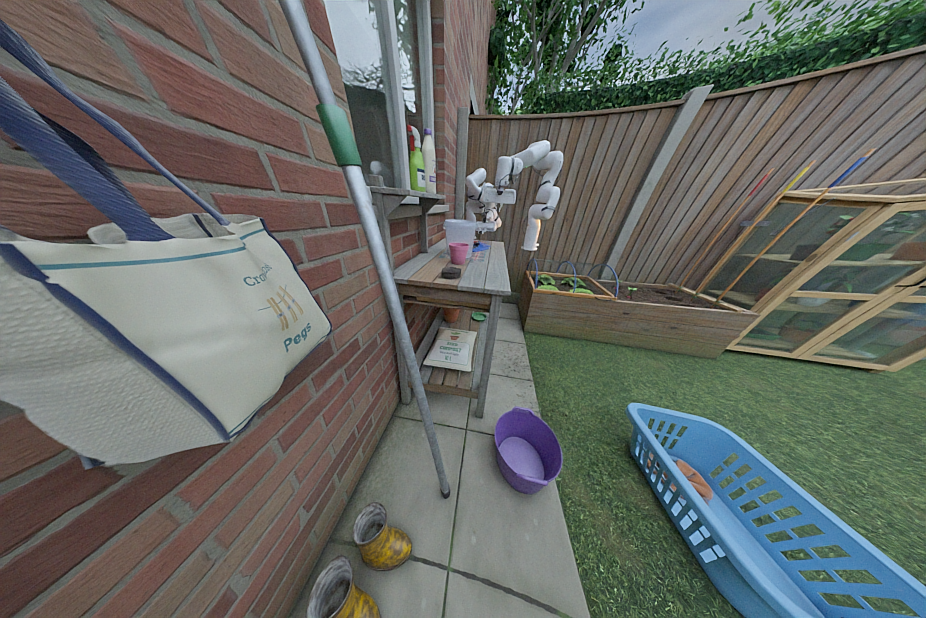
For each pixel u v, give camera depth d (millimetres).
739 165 1878
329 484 760
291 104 483
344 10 1657
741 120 1780
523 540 836
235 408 280
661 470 955
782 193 1641
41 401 220
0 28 222
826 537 843
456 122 1910
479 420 1219
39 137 216
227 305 263
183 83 353
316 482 696
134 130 317
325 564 781
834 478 1212
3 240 238
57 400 221
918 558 1031
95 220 297
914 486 1253
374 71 1745
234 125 397
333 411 710
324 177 564
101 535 351
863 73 1693
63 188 284
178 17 356
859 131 1786
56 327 199
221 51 390
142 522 378
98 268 213
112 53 311
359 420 876
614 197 2042
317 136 541
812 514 862
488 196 1263
